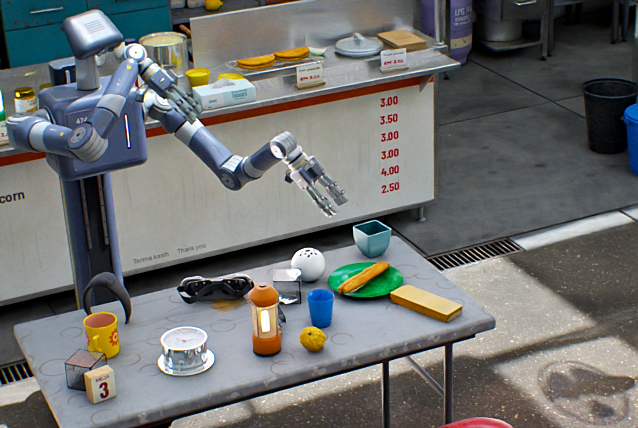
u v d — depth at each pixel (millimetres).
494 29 7897
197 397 3281
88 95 3966
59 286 5170
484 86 7551
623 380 4628
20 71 5397
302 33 5502
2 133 4723
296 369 3384
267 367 3397
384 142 5593
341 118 5452
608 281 5312
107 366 3281
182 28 5696
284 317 3532
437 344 3589
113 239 4395
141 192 5173
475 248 5646
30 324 3652
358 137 5525
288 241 5760
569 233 5734
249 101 5048
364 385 4659
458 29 7762
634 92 6530
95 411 3235
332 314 3643
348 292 3707
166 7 6901
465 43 7832
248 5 7303
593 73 7694
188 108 3809
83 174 4030
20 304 5310
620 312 5075
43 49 6693
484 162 6508
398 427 4410
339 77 5289
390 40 5519
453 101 7337
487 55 8077
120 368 3418
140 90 4093
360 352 3452
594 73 7693
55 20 6663
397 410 4505
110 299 4472
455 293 3730
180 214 5288
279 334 3447
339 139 5487
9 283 5070
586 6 8829
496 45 7867
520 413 4461
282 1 7815
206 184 5288
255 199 5417
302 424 4447
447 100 7356
